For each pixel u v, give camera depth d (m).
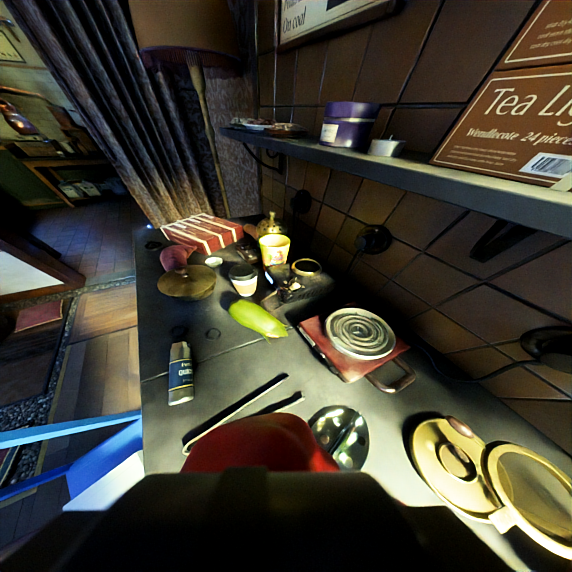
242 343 0.368
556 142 0.118
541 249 0.201
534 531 0.154
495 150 0.141
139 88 0.757
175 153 0.981
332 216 0.460
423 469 0.241
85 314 1.353
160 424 0.270
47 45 0.649
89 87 0.730
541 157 0.125
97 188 2.759
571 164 0.117
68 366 1.084
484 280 0.258
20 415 0.913
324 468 0.089
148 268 0.532
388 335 0.332
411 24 0.212
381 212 0.343
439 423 0.278
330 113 0.236
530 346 0.234
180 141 0.972
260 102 0.513
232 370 0.329
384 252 0.374
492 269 0.243
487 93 0.134
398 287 0.382
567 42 0.104
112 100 0.770
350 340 0.316
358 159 0.198
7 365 1.073
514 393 0.282
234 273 0.384
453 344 0.333
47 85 2.127
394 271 0.373
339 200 0.419
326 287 0.433
